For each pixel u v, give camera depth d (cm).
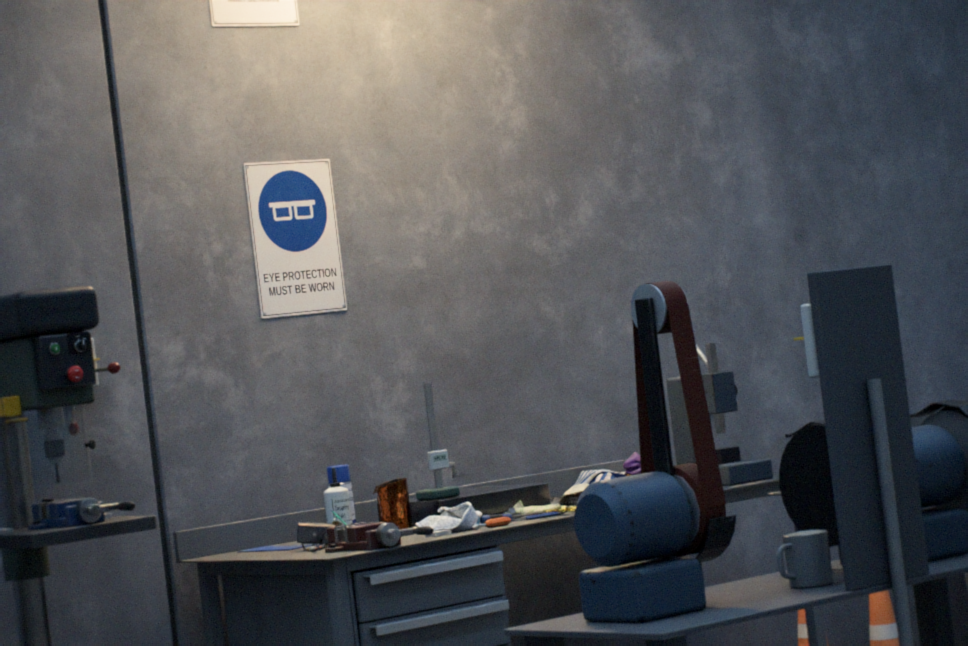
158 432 680.1
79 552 662.0
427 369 738.8
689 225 809.8
